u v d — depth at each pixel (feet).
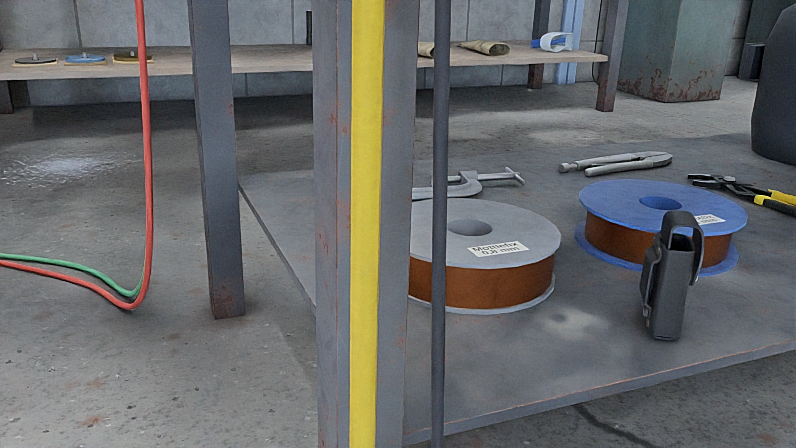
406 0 1.282
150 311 3.805
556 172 3.858
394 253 1.464
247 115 8.357
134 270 4.279
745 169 4.033
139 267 4.321
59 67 6.836
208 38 3.226
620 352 2.104
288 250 2.742
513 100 9.748
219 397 3.096
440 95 0.858
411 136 1.384
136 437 2.827
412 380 1.932
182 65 7.184
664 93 9.872
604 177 3.797
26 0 8.031
